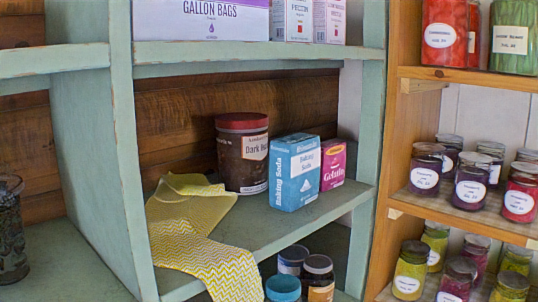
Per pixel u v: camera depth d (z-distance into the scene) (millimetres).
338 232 1100
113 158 318
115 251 378
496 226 541
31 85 461
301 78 979
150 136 653
